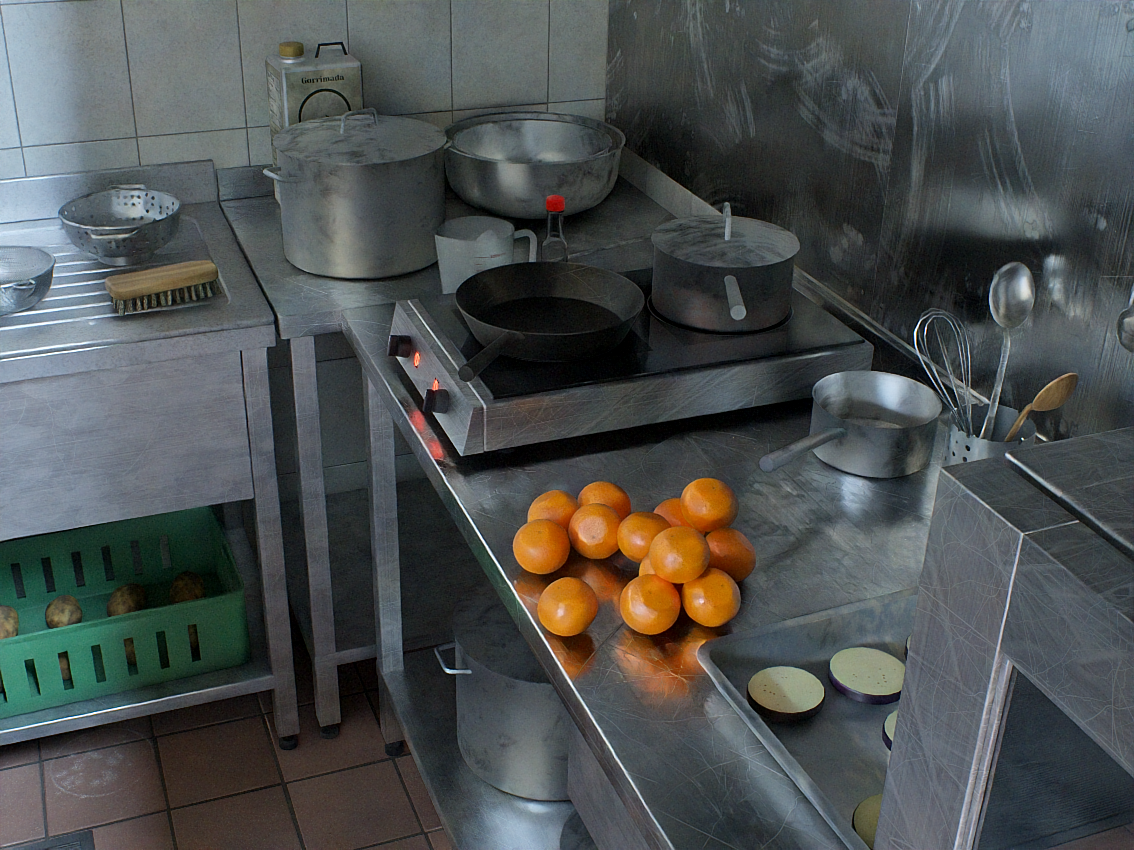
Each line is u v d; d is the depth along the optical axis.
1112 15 1.500
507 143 2.735
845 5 1.981
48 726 2.362
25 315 2.168
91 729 2.615
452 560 2.794
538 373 1.803
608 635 1.453
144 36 2.476
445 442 1.816
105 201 2.435
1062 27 1.576
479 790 2.211
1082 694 0.649
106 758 2.544
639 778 1.262
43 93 2.455
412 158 2.239
